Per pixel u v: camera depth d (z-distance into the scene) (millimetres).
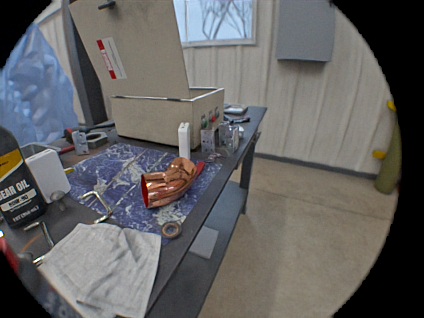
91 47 509
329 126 1864
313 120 1907
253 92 2089
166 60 444
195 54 2195
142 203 387
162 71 471
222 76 2168
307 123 1961
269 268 1079
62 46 3184
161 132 607
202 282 797
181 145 488
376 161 1752
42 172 359
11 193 291
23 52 1484
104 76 573
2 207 282
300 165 2173
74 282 221
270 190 1773
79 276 230
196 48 2157
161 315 673
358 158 1841
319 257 1109
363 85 1545
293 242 1235
